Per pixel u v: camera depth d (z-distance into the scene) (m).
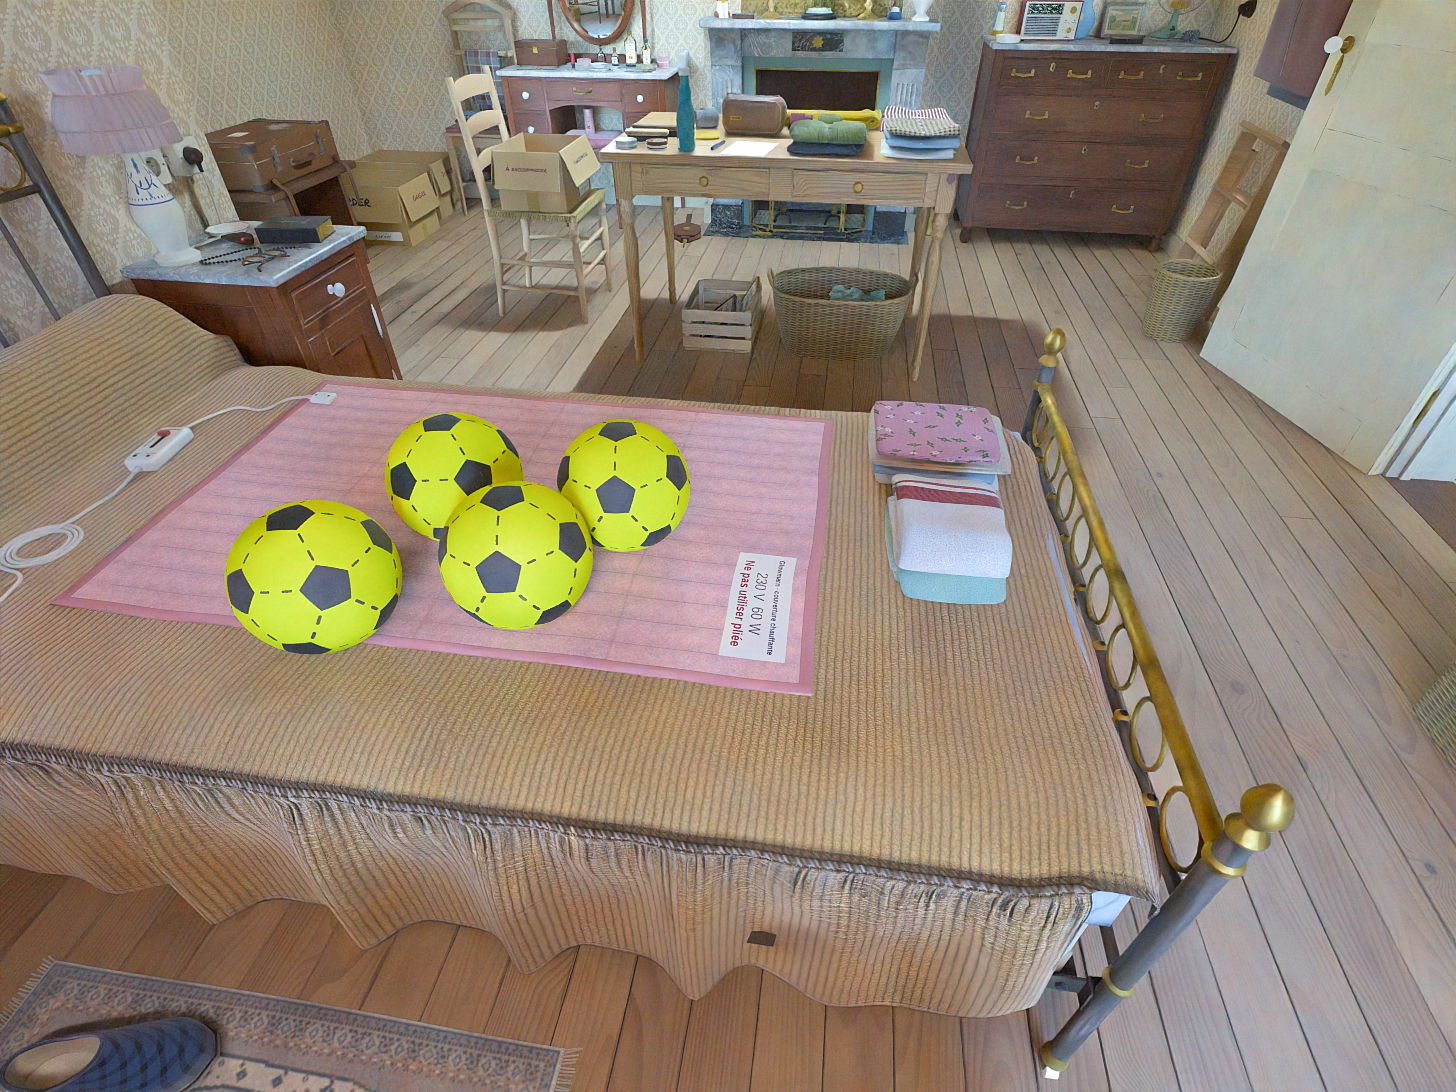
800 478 1.307
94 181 1.606
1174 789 0.792
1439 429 2.184
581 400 1.517
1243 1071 1.094
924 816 0.804
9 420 1.223
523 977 1.191
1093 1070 1.094
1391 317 2.193
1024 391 2.750
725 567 1.121
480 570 0.890
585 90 3.922
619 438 1.033
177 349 1.507
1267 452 2.424
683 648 0.992
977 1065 1.099
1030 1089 1.076
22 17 1.440
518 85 3.953
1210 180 3.610
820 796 0.820
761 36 3.700
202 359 1.563
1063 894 0.763
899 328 3.196
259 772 0.868
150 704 0.919
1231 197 3.086
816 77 4.110
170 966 1.202
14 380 1.257
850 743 0.871
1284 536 2.081
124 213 1.680
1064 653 0.994
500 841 0.865
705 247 4.037
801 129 2.335
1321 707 1.615
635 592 1.077
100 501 1.246
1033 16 3.522
